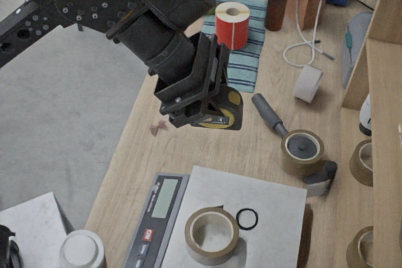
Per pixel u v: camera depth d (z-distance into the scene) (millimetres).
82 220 1863
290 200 866
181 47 462
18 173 2007
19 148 2101
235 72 1176
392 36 871
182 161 996
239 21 1152
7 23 414
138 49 450
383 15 836
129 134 1042
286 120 1075
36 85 2379
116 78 2413
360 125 1031
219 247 801
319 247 864
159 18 431
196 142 1030
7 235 841
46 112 2252
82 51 2558
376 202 642
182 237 814
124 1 392
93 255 722
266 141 1034
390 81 807
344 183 940
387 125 737
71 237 752
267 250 798
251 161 997
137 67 2469
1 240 812
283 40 1269
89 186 1973
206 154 1009
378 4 819
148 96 1120
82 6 386
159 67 467
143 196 937
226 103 520
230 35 1189
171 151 1013
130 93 2341
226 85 539
